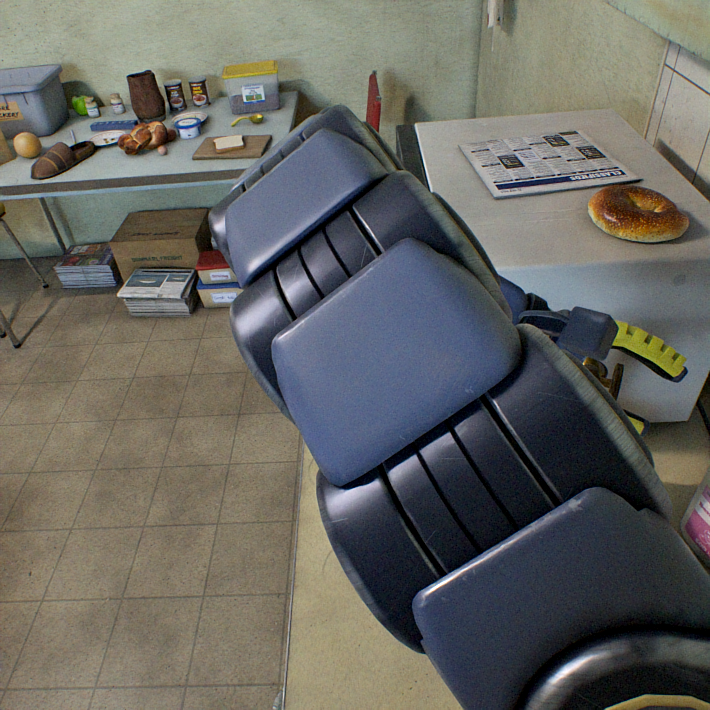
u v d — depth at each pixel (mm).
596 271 634
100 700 1442
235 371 2334
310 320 140
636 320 675
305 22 2437
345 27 2448
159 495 1901
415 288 131
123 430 2136
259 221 172
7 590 1687
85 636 1567
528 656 114
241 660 1487
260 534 1761
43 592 1673
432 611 118
